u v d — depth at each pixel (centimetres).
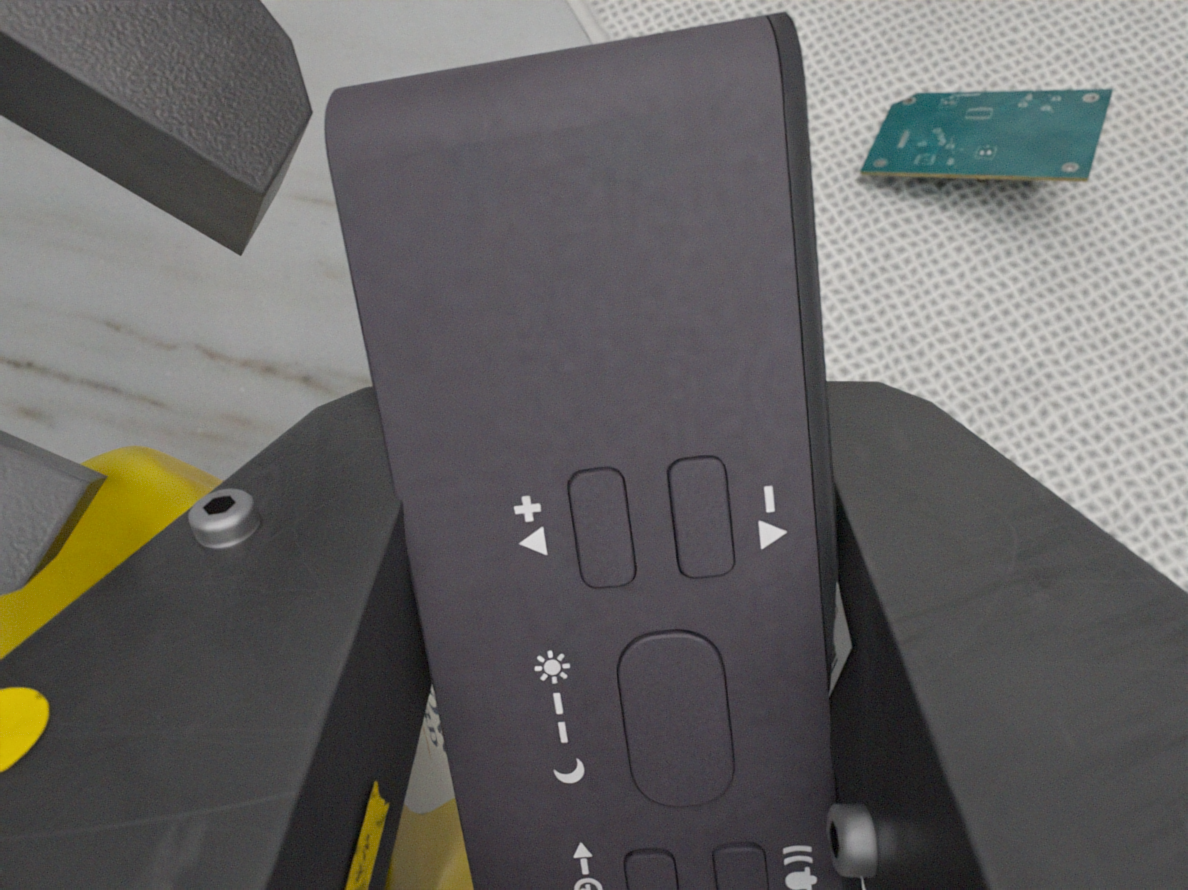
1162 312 31.4
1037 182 33.0
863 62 36.2
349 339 33.7
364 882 6.6
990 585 6.7
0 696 6.1
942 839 5.4
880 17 36.9
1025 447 30.1
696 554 7.8
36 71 6.9
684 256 7.2
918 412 9.0
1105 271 32.1
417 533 8.0
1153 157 33.6
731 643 8.1
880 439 8.6
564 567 8.0
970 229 33.1
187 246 35.8
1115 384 30.6
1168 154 33.6
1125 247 32.4
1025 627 6.4
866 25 36.8
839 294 32.6
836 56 36.4
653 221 7.2
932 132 33.1
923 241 33.1
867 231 33.4
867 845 6.8
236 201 7.8
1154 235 32.5
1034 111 31.9
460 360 7.6
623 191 7.1
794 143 6.9
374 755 7.0
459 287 7.4
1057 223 32.9
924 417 8.9
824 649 8.0
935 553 7.1
